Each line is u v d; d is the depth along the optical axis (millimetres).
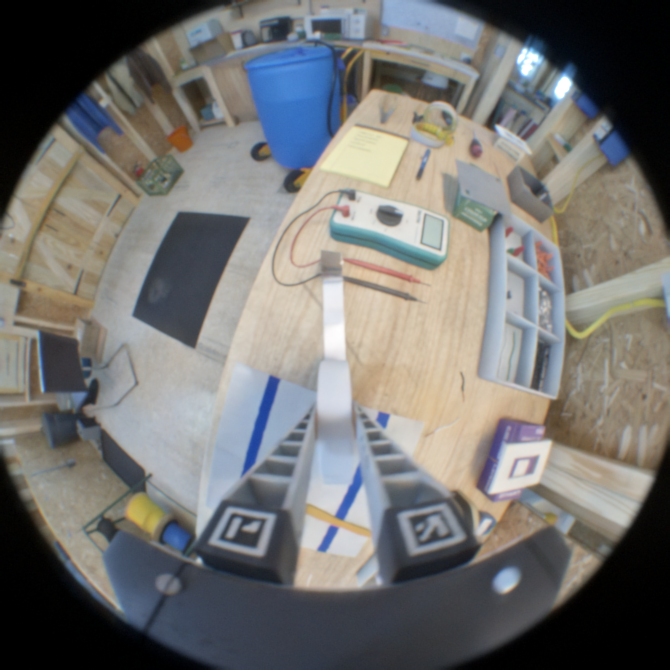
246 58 561
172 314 1181
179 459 1081
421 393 265
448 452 254
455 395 263
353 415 149
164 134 1157
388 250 270
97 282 1241
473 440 254
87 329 1022
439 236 245
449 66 422
